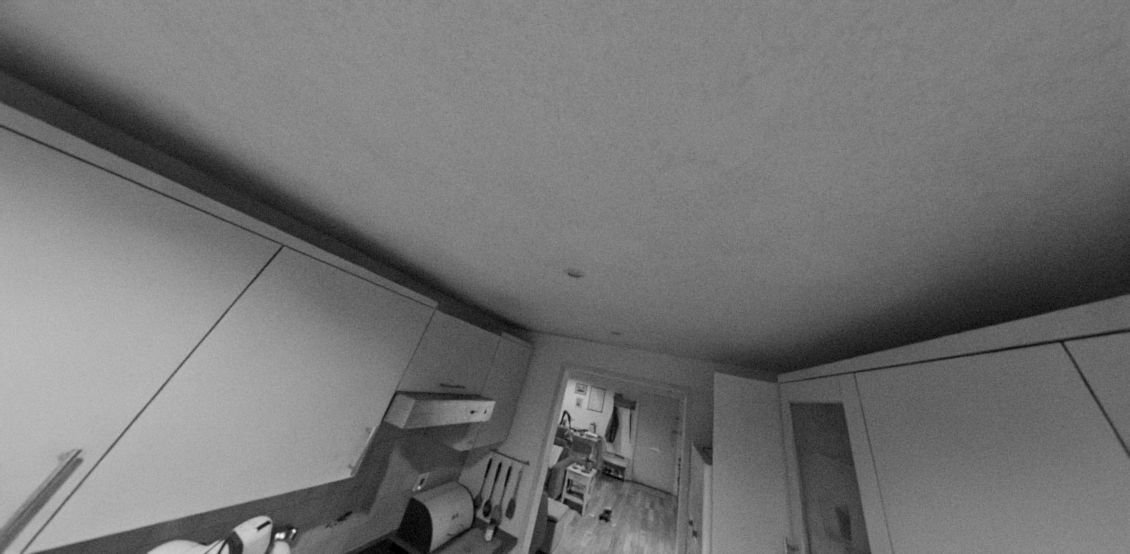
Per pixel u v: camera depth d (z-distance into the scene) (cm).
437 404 112.6
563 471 407.6
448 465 174.1
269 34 31.8
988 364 36.3
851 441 62.1
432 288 155.2
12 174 40.2
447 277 123.5
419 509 138.4
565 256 73.7
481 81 32.0
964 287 47.7
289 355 74.5
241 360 65.6
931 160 28.7
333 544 112.0
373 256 118.7
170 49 36.9
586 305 114.9
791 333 91.7
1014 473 32.5
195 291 58.2
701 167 36.8
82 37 38.2
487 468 177.4
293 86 38.6
